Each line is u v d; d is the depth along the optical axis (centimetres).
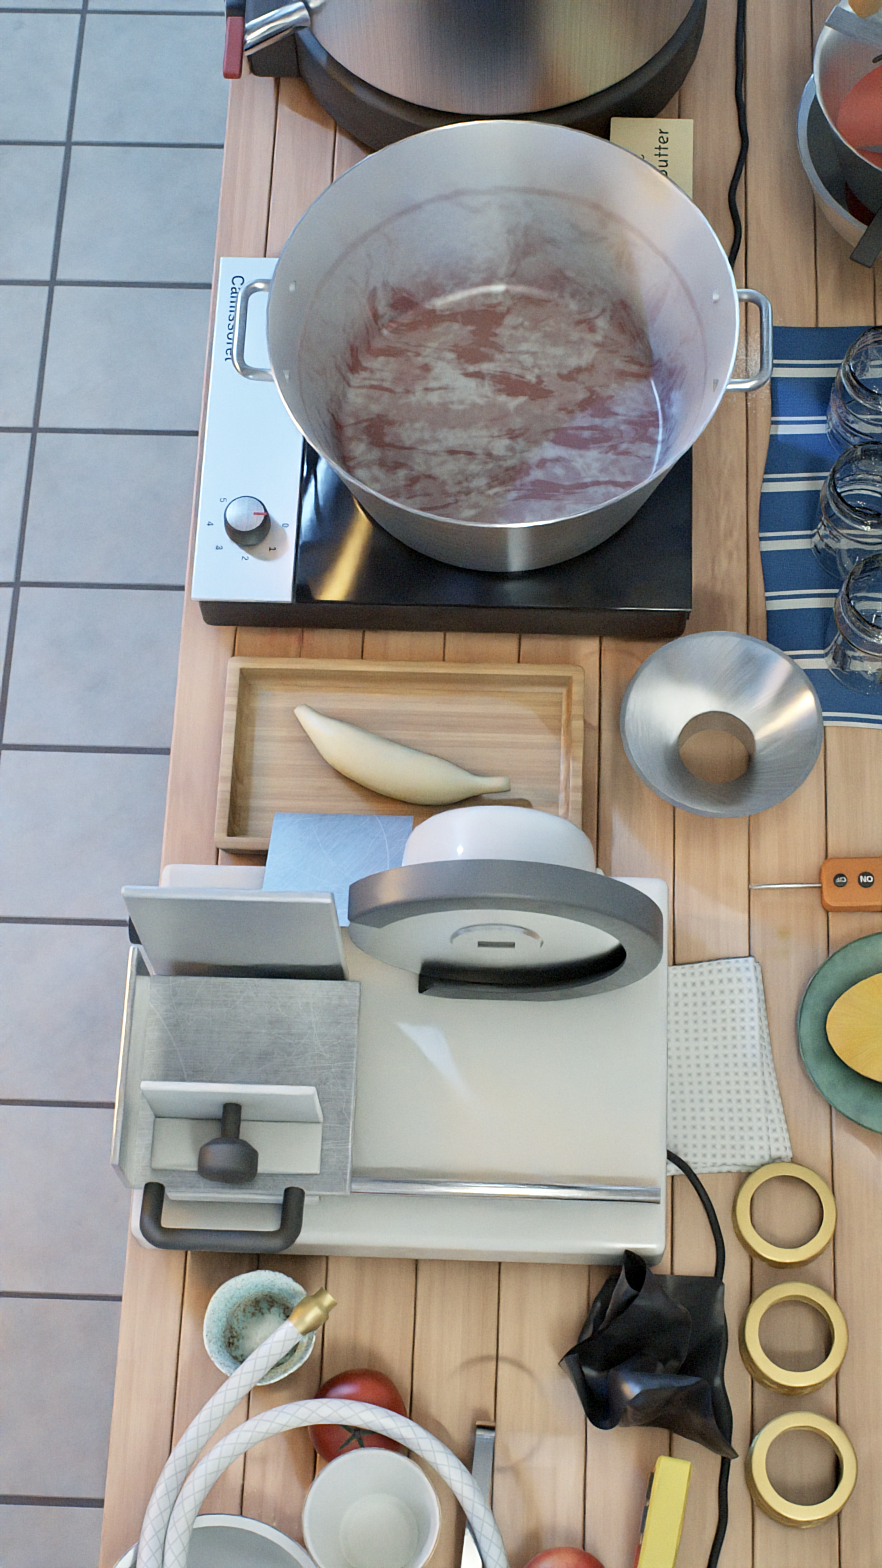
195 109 314.5
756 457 191.5
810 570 187.6
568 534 171.4
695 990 175.0
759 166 201.5
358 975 170.0
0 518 293.1
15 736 282.6
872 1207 169.6
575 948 161.2
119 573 290.1
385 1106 166.6
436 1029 168.5
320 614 183.1
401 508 166.5
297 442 185.7
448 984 169.0
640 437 184.7
